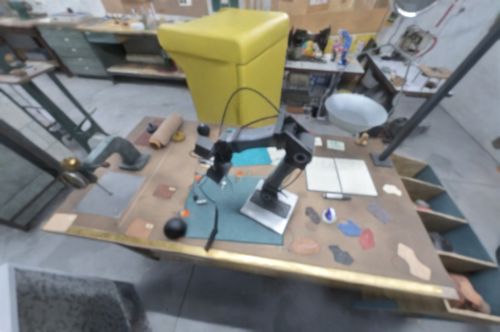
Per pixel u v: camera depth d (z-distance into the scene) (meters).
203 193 0.821
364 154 1.005
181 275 1.343
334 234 0.708
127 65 3.273
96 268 1.364
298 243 0.682
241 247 0.671
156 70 3.148
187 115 2.708
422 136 2.466
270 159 0.953
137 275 1.338
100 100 2.950
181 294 1.267
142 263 1.391
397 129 2.353
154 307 1.218
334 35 2.822
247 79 1.109
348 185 0.847
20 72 1.466
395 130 2.379
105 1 2.912
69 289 0.783
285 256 0.653
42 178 1.624
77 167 0.635
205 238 0.689
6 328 0.518
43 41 3.002
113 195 0.807
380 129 2.297
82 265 1.376
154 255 1.248
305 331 1.151
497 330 1.003
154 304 1.228
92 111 2.219
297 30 2.040
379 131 2.327
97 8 3.009
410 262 0.645
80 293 0.821
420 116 0.735
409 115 2.802
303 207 0.783
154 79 3.487
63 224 0.714
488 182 1.962
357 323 1.180
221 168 0.639
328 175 0.892
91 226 0.714
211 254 0.653
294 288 1.301
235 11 1.408
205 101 1.421
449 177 2.000
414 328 1.168
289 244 0.680
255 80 1.216
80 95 3.045
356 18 2.619
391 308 0.893
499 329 0.998
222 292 1.278
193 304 1.232
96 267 1.369
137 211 0.759
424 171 1.207
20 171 1.473
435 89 1.755
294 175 0.899
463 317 0.707
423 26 2.592
